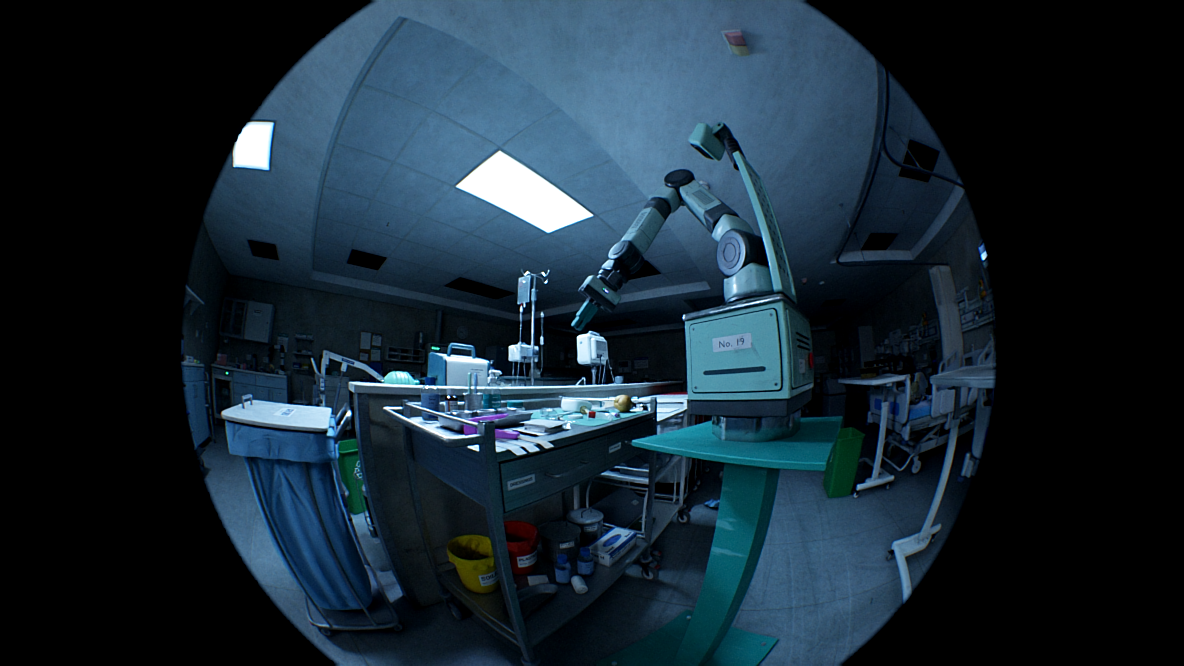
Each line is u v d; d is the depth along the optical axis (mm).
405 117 938
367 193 1527
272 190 650
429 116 1010
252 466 185
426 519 765
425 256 2988
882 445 1010
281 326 2262
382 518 614
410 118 964
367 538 919
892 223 1314
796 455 280
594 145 1517
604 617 712
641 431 978
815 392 7643
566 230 2729
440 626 489
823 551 712
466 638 468
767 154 1184
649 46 605
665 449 449
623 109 1058
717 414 437
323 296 3036
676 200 728
